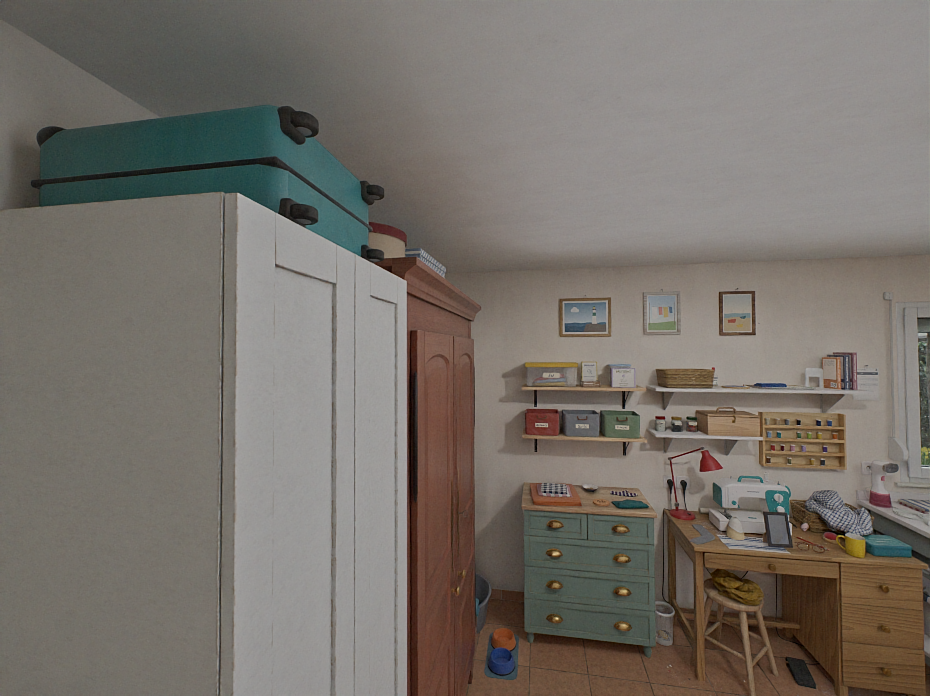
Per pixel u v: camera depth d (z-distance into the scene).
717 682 2.223
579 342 2.915
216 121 0.647
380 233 1.406
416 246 2.305
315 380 0.650
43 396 0.515
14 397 0.524
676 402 2.792
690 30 0.753
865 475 2.585
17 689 0.513
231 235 0.473
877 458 2.576
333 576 0.695
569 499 2.528
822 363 2.595
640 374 2.837
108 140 0.683
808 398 2.651
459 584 1.787
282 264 0.556
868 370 2.590
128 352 0.494
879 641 2.073
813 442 2.635
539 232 2.041
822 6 0.701
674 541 2.699
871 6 0.701
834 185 1.468
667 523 2.739
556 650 2.465
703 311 2.774
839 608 2.122
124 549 0.489
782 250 2.432
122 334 0.496
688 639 2.554
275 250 0.541
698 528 2.450
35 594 0.511
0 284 0.532
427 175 1.371
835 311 2.633
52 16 0.716
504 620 2.740
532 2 0.691
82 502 0.501
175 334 0.482
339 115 1.020
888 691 2.161
